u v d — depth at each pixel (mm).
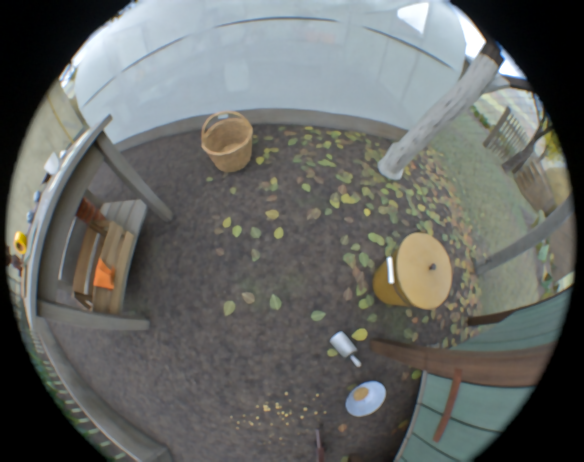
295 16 434
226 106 1118
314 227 936
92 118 710
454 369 210
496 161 1652
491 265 659
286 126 1294
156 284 797
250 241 903
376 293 782
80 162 262
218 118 1222
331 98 1034
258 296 799
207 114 1170
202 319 745
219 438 468
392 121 1126
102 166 1282
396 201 1019
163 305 756
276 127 1288
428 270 526
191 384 603
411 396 559
